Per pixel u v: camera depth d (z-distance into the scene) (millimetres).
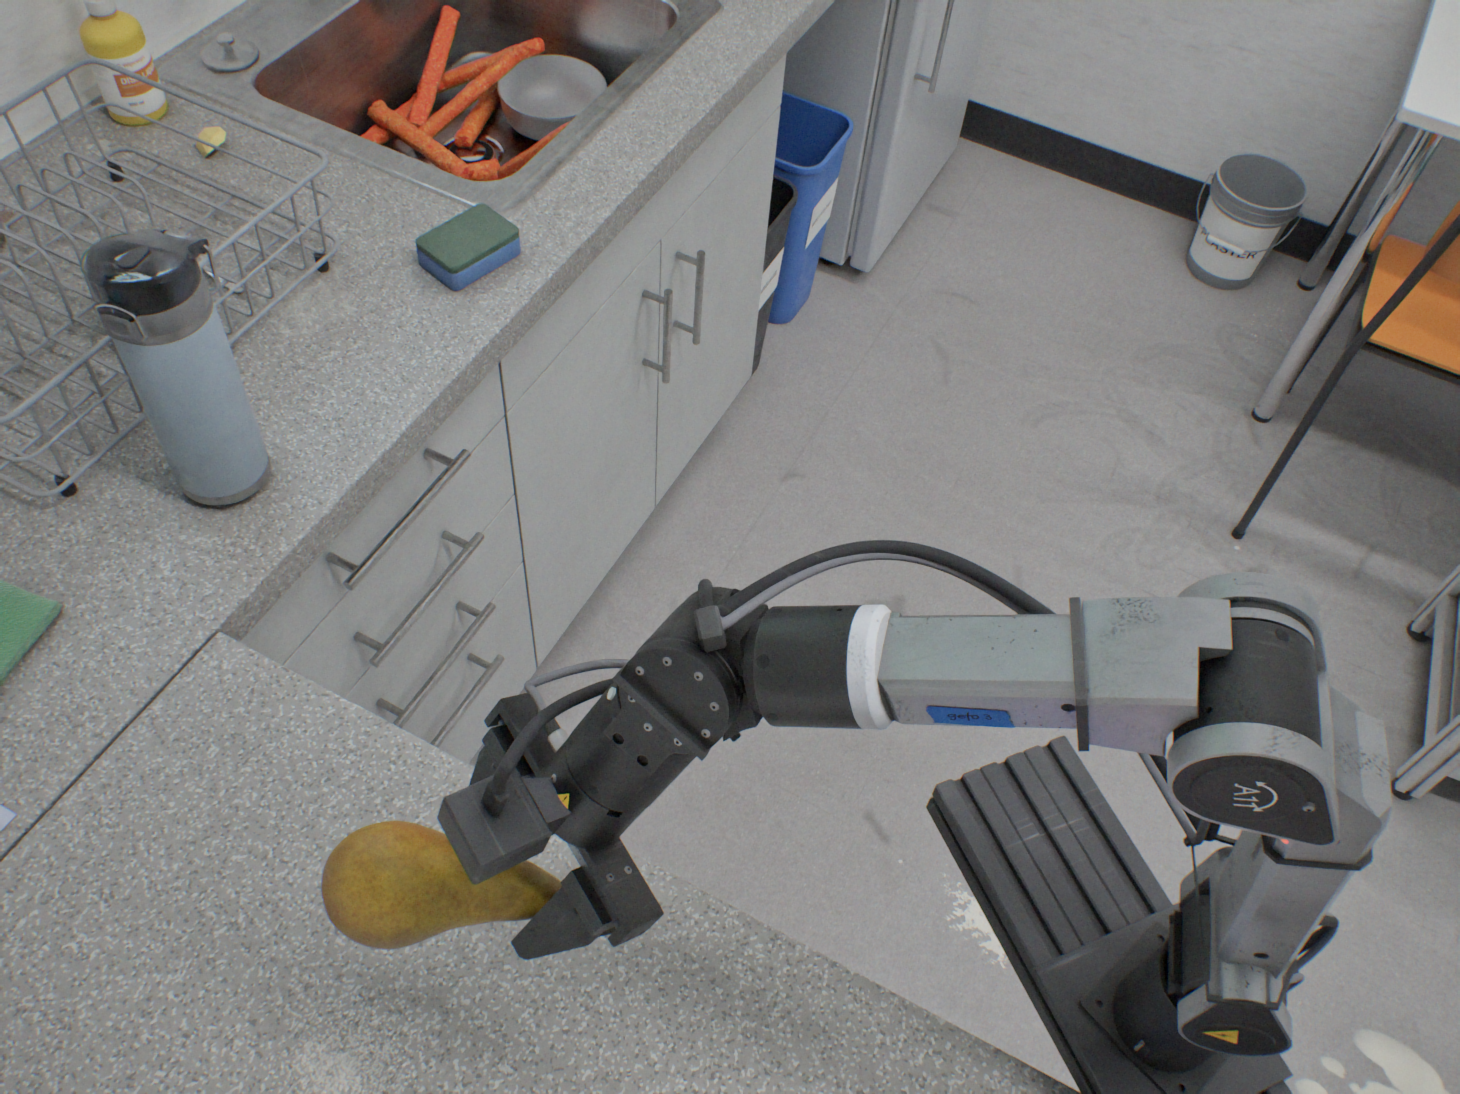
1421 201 2641
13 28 1297
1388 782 524
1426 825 2001
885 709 554
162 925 858
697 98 1500
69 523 1055
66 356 1170
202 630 1002
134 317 885
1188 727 498
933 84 2300
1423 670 2186
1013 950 876
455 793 603
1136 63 2719
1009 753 2023
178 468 1034
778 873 1869
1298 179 2652
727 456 2364
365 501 1135
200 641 995
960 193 2915
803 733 2016
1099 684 503
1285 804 491
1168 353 2634
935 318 2645
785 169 2259
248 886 879
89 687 963
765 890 1851
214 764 933
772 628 563
